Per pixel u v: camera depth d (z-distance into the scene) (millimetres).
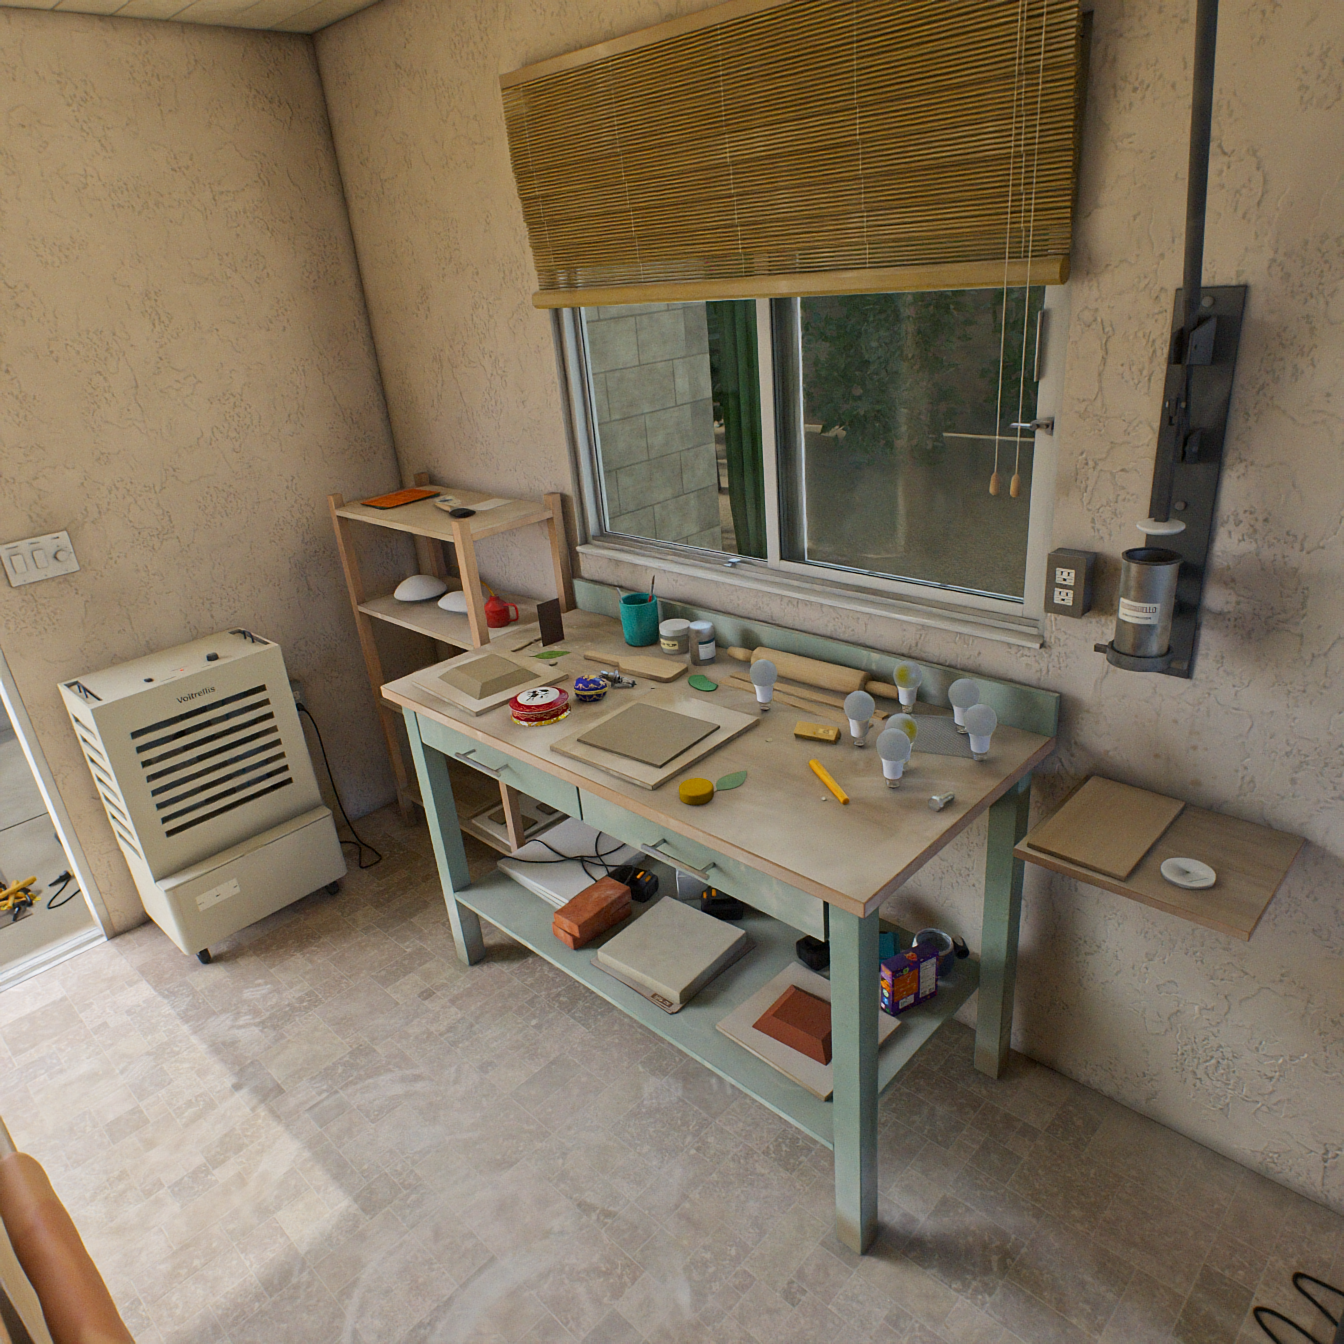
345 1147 2198
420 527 2661
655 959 2251
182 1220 2059
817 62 1721
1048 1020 2190
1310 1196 1886
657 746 1947
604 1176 2071
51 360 2542
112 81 2499
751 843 1638
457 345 2857
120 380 2668
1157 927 1913
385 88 2671
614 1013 2517
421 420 3138
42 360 2528
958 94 1573
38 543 2609
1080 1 1411
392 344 3099
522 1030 2488
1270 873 1573
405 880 3155
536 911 2522
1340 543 1465
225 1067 2457
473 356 2821
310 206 2928
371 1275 1909
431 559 3299
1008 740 1890
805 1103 1887
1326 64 1283
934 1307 1760
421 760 2470
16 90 2363
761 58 1786
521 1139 2177
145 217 2622
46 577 2641
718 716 2067
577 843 2732
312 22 2693
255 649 2802
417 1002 2618
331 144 2931
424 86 2555
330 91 2854
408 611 3004
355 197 2955
